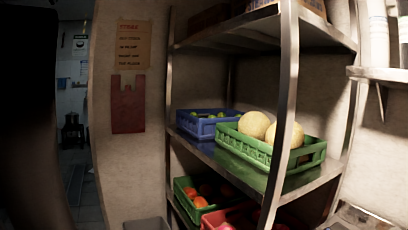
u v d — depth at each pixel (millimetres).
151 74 1134
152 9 1050
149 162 1228
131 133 1144
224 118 934
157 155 1244
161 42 1121
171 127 1121
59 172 71
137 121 1136
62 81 3367
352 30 542
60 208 68
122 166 1151
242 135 679
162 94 1188
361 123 584
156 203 1301
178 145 1297
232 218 961
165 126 1169
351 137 601
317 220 745
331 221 603
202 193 1189
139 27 1041
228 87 1332
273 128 633
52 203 64
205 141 890
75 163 2805
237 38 805
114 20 967
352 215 563
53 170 66
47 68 59
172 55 1109
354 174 604
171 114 1237
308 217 795
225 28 571
